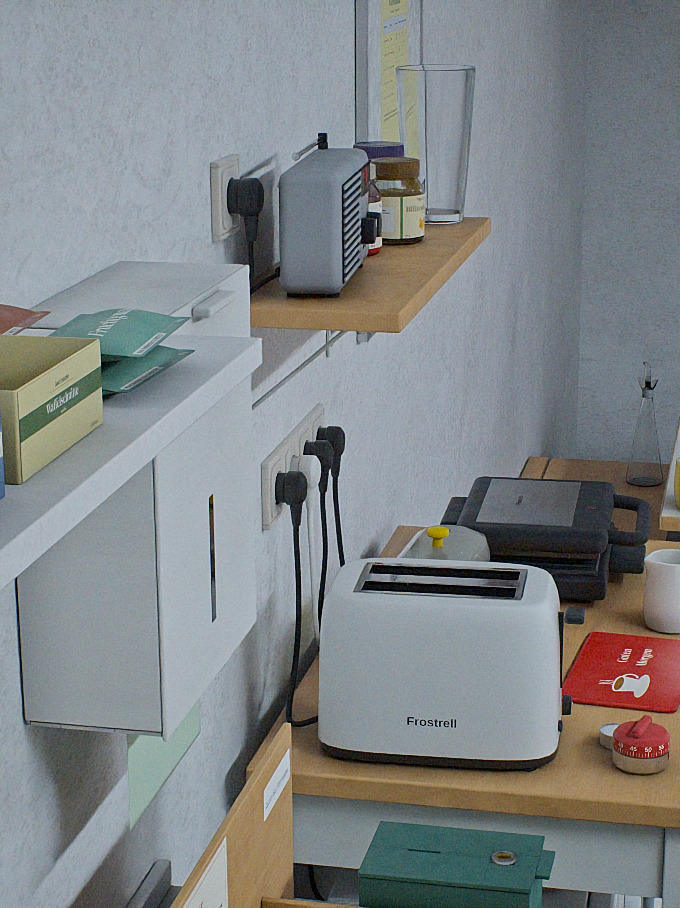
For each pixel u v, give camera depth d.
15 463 0.990
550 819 2.081
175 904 1.475
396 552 2.833
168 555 1.488
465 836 1.776
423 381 3.305
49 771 1.602
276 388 2.140
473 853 1.743
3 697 1.493
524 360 4.723
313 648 2.565
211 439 1.590
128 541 1.472
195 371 1.240
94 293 1.555
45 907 1.609
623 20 5.861
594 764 2.120
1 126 1.431
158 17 1.783
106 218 1.671
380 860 1.732
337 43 2.520
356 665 2.094
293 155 2.015
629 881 2.080
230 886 1.618
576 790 2.057
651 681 2.335
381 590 2.140
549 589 2.113
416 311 2.054
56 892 1.633
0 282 1.445
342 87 2.563
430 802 2.081
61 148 1.555
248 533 1.723
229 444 1.645
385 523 3.027
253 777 1.692
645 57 5.876
